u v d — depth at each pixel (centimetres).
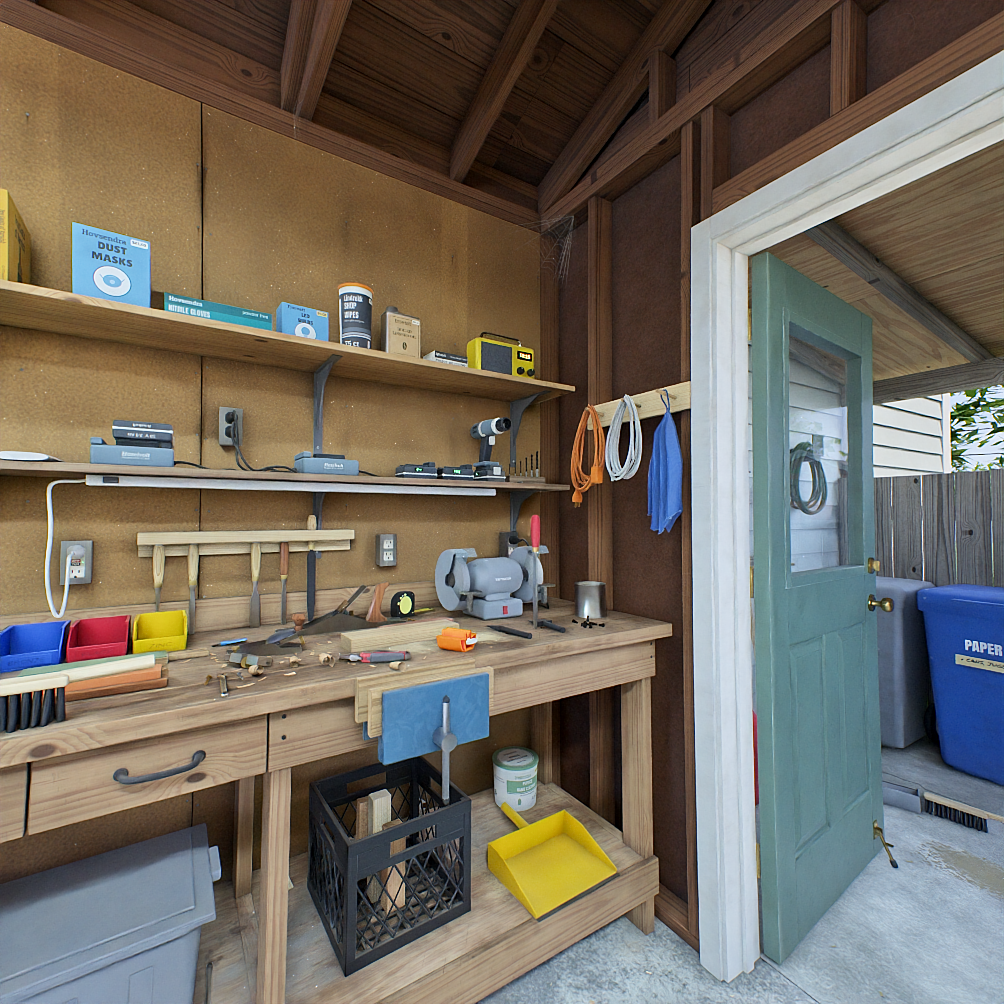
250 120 154.9
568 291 213.3
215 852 119.1
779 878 145.2
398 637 127.8
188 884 109.1
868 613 192.6
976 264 223.0
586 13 166.4
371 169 174.9
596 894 141.1
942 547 298.8
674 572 166.4
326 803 133.1
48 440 128.6
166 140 143.5
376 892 135.9
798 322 159.7
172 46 151.2
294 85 158.6
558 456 216.2
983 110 100.1
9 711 78.5
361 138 180.5
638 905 156.3
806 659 160.1
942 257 220.3
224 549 146.6
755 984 139.3
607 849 158.2
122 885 109.3
